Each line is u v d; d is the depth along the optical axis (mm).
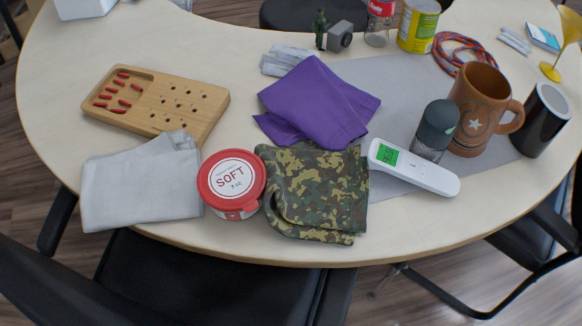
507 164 517
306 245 452
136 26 730
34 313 289
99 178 497
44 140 553
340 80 598
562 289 1064
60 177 509
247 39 680
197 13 2014
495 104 420
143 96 567
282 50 623
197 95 564
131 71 612
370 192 490
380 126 553
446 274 1150
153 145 521
